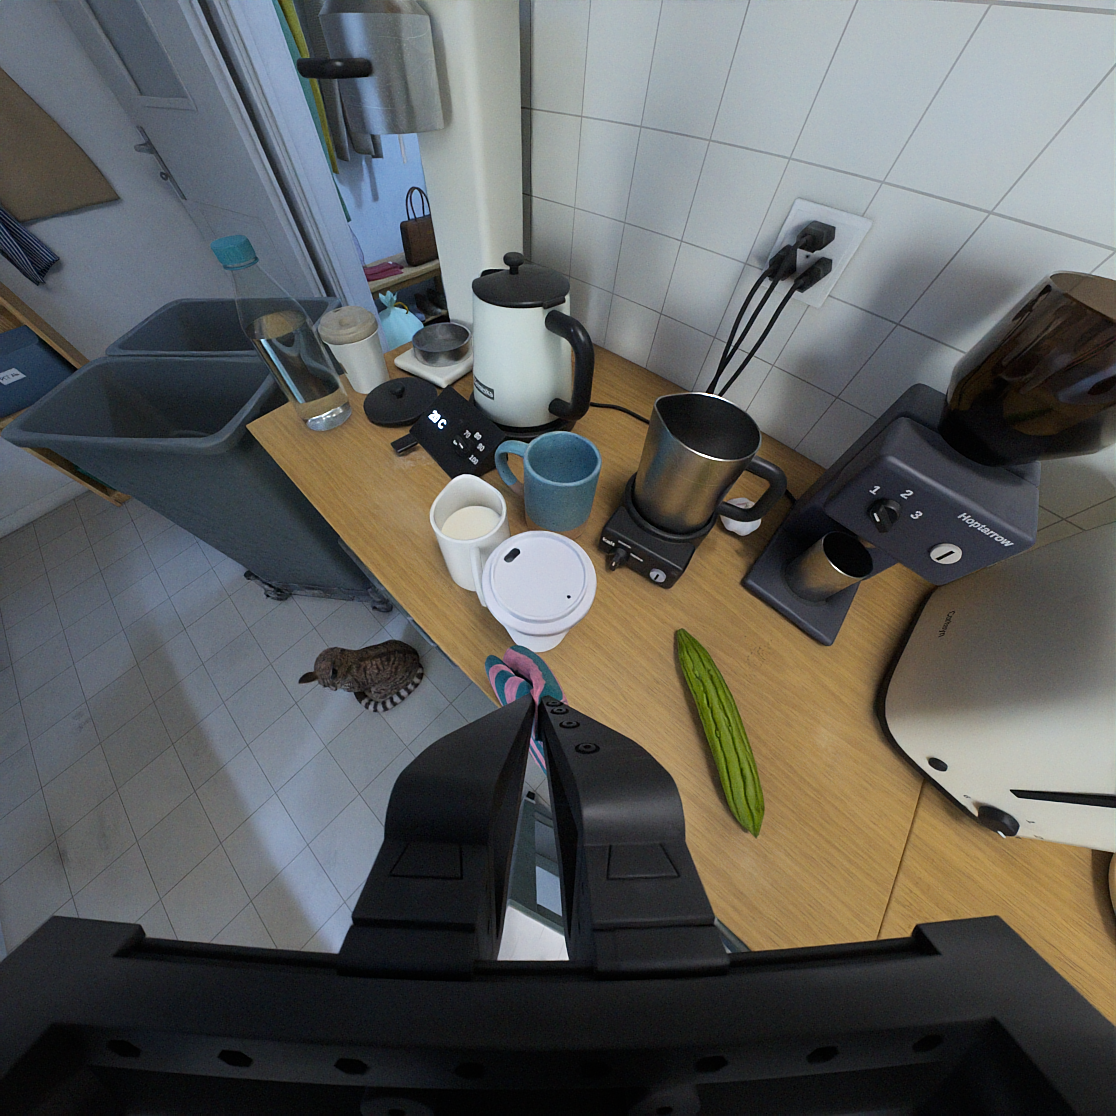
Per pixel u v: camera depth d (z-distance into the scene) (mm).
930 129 254
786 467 504
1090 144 212
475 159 386
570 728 92
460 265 513
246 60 744
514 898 322
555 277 372
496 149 392
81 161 1021
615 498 459
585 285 580
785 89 291
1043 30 197
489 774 66
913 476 230
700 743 318
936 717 269
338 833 959
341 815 983
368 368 521
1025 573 283
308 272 1151
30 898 832
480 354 412
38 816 925
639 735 321
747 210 372
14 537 1422
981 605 301
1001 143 236
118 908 837
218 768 1023
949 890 259
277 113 831
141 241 1248
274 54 768
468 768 67
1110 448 292
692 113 345
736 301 445
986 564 228
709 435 349
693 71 322
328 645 1239
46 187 1002
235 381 697
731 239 401
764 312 431
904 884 262
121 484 673
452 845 57
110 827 926
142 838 919
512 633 301
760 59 288
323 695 1152
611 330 608
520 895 335
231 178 978
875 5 232
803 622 365
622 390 578
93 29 823
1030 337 288
